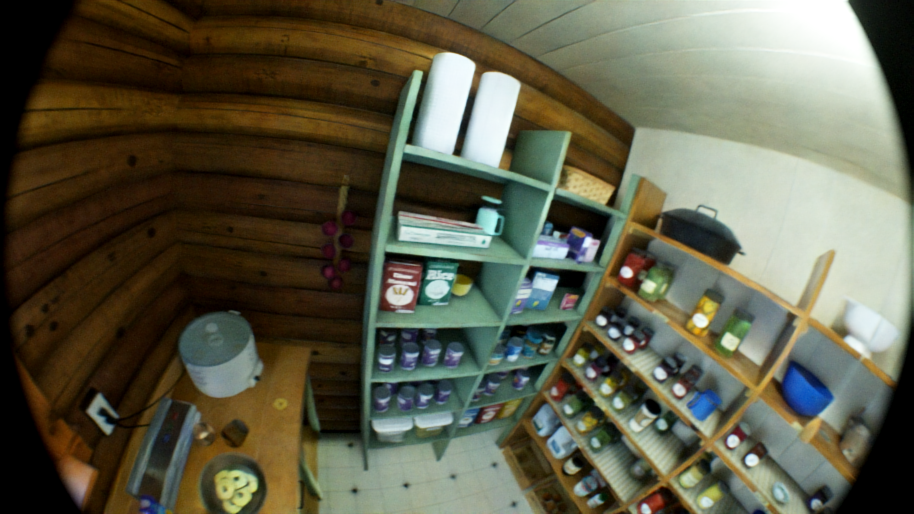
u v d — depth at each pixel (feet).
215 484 1.095
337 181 2.727
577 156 3.692
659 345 3.191
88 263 0.670
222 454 1.362
